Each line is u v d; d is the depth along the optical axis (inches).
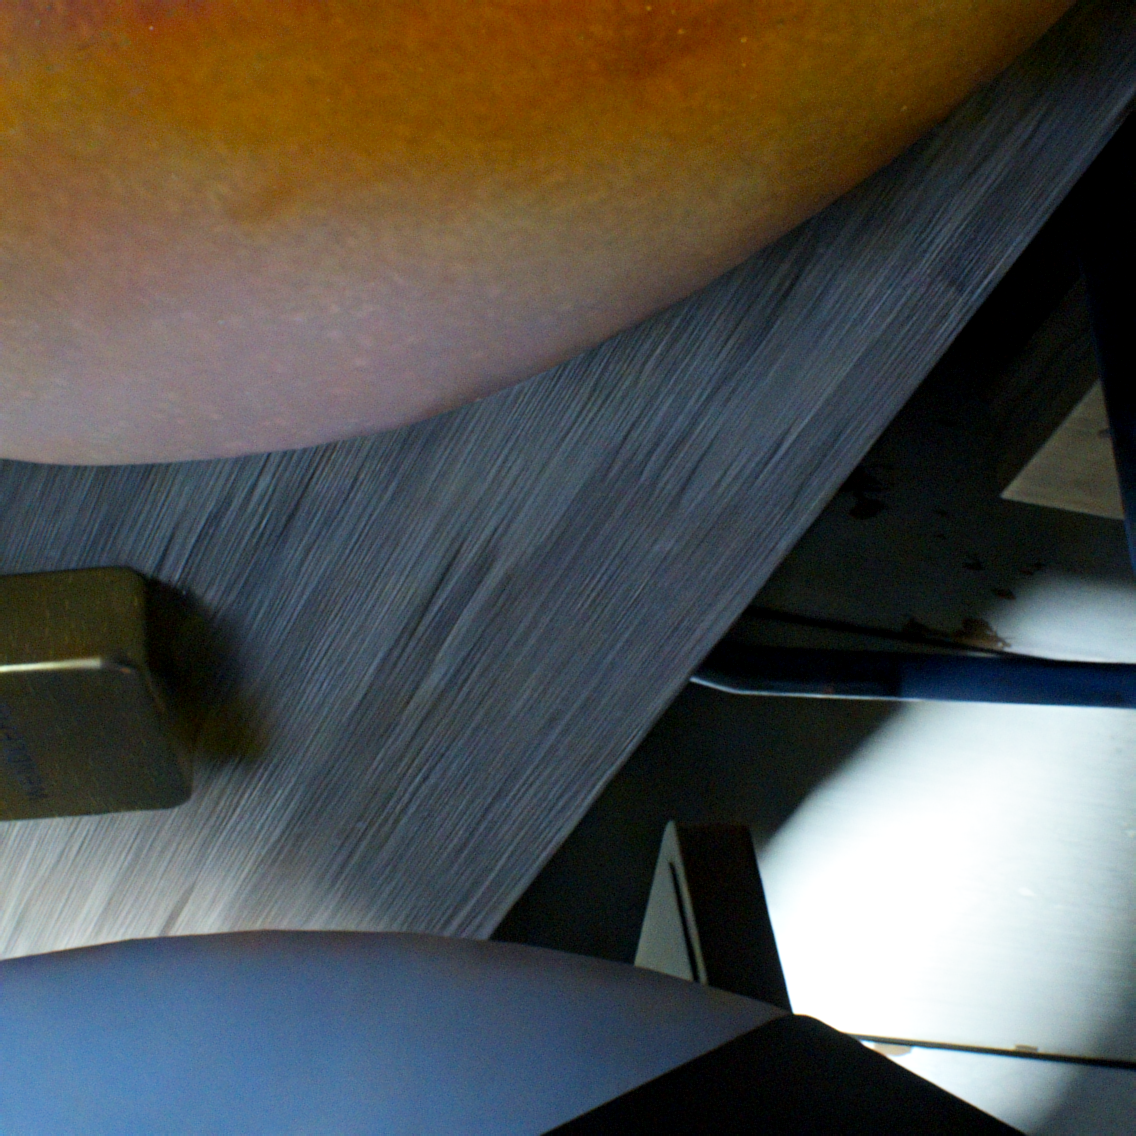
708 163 9.14
